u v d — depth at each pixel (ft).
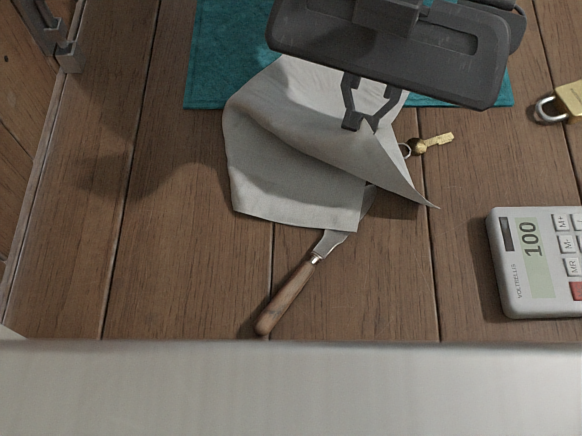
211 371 0.282
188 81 2.043
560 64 2.037
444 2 1.429
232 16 2.184
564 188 1.804
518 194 1.800
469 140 1.900
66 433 0.271
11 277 1.733
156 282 1.707
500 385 0.275
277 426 0.270
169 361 0.286
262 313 1.593
